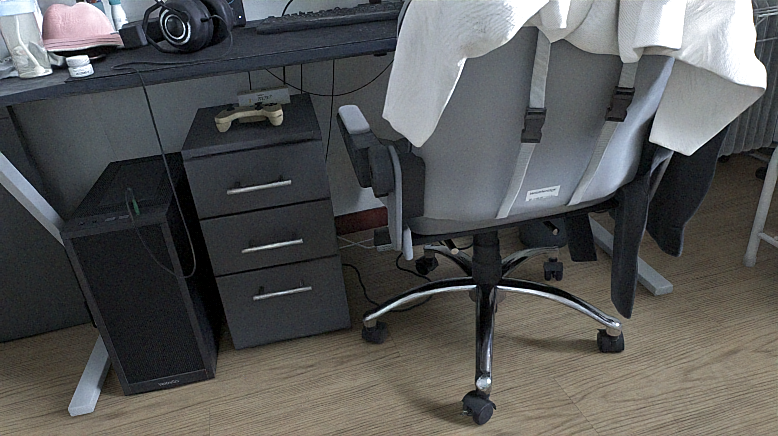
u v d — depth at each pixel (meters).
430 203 0.989
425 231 1.089
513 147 0.897
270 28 1.271
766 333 1.341
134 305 1.254
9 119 1.382
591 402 1.206
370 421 1.221
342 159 1.896
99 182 1.394
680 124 0.875
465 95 0.805
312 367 1.394
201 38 1.110
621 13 0.703
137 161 1.511
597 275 1.624
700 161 1.043
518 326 1.456
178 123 1.709
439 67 0.693
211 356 1.375
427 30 0.728
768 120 2.024
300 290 1.339
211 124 1.372
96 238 1.173
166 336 1.303
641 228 1.069
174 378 1.351
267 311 1.398
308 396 1.307
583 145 0.933
